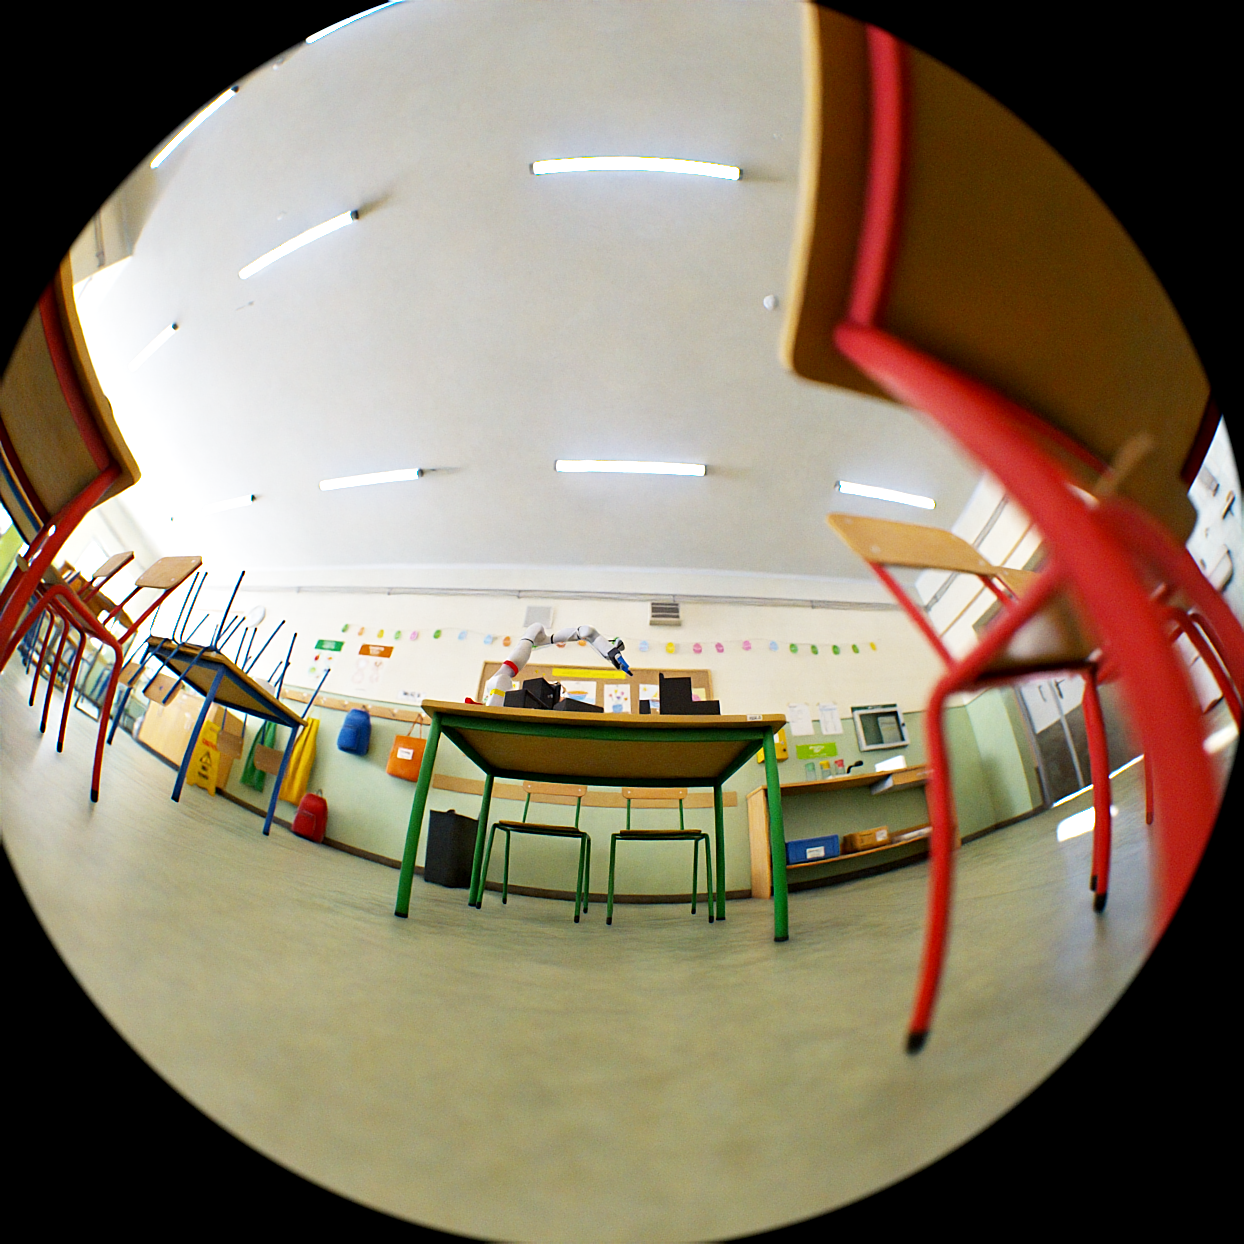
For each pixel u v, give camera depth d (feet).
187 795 3.876
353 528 12.231
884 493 9.697
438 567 13.624
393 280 5.944
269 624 12.041
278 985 0.603
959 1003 0.464
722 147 3.558
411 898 3.767
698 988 1.502
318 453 9.636
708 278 6.109
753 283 6.038
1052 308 0.430
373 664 11.042
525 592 12.807
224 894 1.140
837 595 12.615
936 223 0.446
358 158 3.126
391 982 1.085
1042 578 0.474
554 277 6.291
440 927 2.580
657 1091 0.511
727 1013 1.087
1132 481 0.244
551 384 8.416
